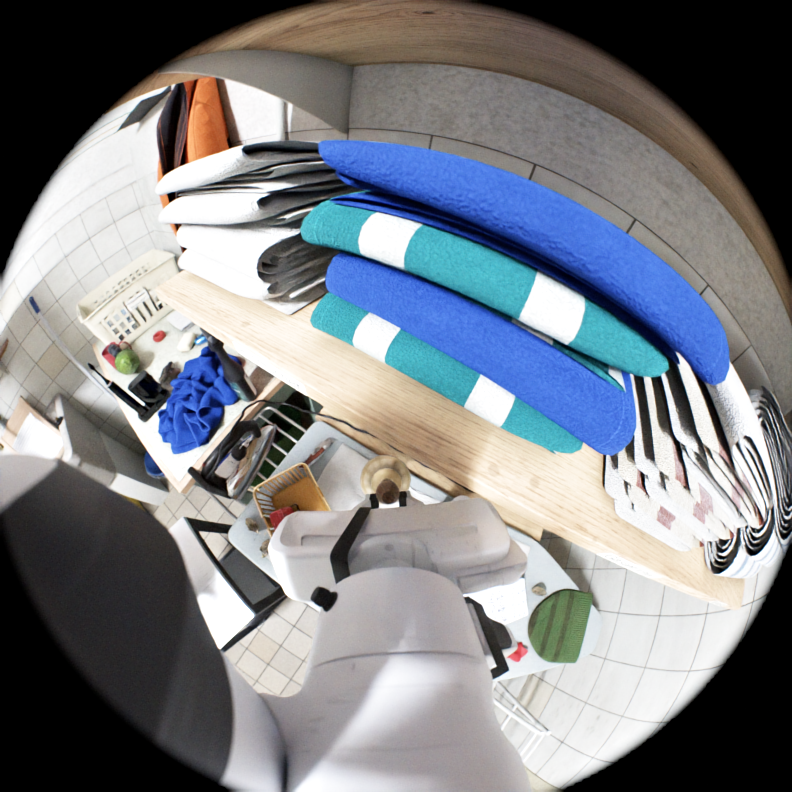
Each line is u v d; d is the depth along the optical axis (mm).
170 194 279
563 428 139
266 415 753
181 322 739
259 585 780
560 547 830
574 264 70
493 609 416
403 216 106
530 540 530
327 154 76
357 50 87
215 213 130
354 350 200
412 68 127
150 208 562
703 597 99
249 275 166
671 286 53
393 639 65
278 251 174
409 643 64
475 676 55
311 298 229
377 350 168
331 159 78
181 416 510
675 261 157
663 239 152
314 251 209
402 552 144
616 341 86
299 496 518
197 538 514
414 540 148
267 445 566
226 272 194
